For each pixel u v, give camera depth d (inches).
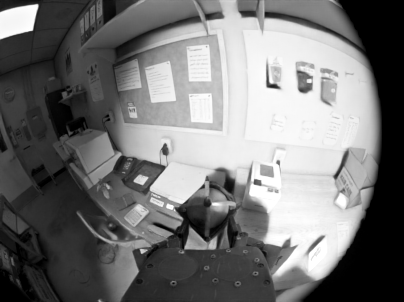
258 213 15.33
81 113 64.66
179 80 27.03
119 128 47.91
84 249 31.43
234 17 14.84
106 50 29.98
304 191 13.59
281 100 16.76
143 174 40.16
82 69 46.88
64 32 41.75
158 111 33.85
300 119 15.23
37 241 21.61
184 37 21.46
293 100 15.09
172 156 39.07
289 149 19.12
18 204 37.40
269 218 13.37
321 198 8.94
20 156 52.26
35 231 27.54
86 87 50.33
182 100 28.86
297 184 16.22
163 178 28.62
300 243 5.46
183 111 29.97
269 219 13.19
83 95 53.26
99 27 18.77
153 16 17.68
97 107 51.12
